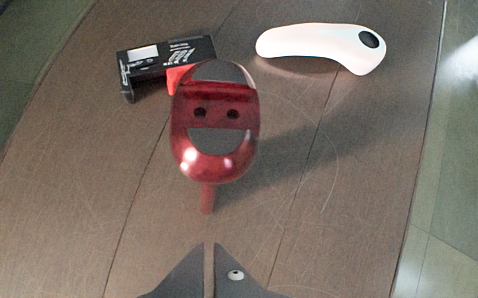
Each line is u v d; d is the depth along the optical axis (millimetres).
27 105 214
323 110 339
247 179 311
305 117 330
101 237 260
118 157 260
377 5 362
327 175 344
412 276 1314
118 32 241
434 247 1357
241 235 312
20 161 219
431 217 1345
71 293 251
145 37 254
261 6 300
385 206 374
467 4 1487
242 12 292
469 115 1447
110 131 254
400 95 379
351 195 356
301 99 327
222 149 144
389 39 371
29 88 707
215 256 119
